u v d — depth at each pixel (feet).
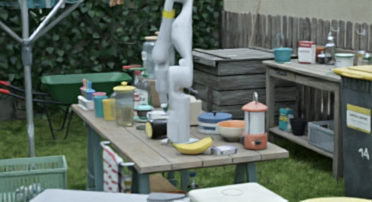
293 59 19.220
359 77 13.406
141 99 11.888
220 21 26.563
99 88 21.004
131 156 9.085
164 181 13.196
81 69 24.674
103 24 24.446
